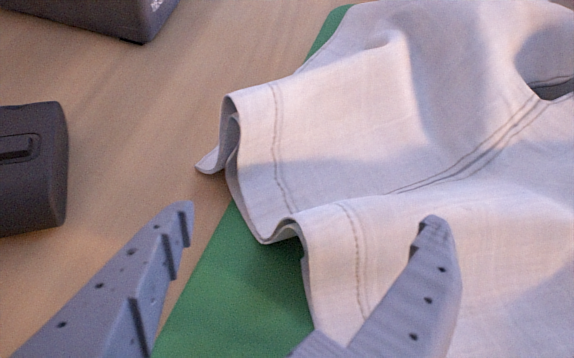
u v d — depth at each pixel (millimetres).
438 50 249
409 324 88
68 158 224
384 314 90
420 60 256
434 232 112
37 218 187
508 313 184
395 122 236
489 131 230
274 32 316
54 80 262
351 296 178
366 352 82
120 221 205
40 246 194
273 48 304
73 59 275
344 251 163
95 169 223
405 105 238
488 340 177
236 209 209
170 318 173
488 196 181
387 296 94
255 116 187
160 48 291
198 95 266
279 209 205
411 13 252
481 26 235
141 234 113
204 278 185
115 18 278
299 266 192
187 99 262
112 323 90
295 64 294
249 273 188
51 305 178
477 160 232
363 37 299
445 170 233
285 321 176
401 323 88
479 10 239
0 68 264
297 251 197
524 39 257
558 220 183
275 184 210
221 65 286
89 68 272
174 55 288
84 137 236
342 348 70
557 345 173
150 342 104
